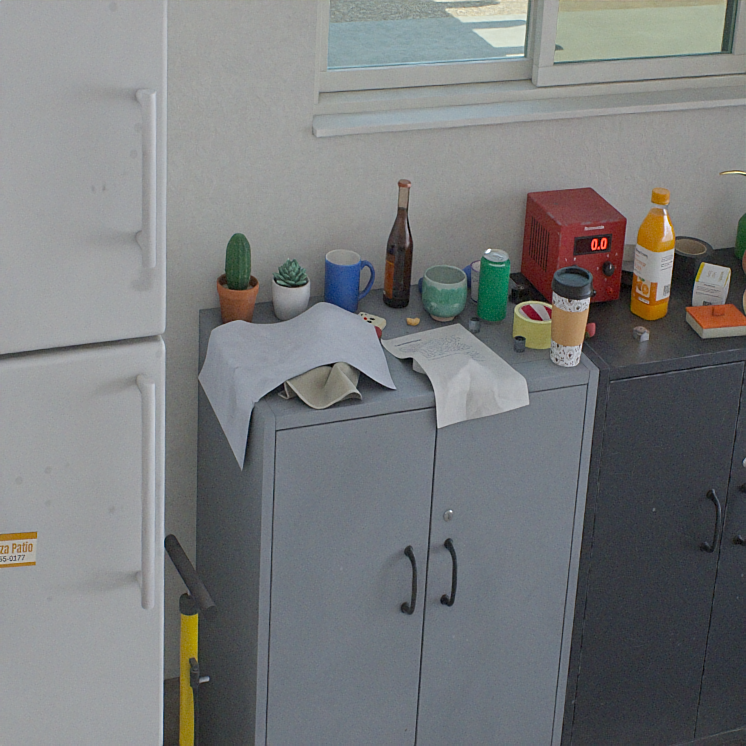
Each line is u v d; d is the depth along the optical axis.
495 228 3.718
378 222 3.588
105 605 2.775
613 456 3.488
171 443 3.560
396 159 3.554
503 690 3.582
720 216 3.971
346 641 3.360
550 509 3.465
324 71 3.548
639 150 3.809
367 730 3.462
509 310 3.597
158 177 2.556
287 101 3.403
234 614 3.413
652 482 3.558
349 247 3.579
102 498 2.704
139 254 2.586
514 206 3.719
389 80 3.618
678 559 3.666
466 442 3.317
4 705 2.759
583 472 3.469
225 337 3.360
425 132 3.561
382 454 3.242
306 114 3.431
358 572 3.314
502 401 3.301
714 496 3.626
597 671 3.678
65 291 2.556
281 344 3.343
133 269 2.591
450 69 3.672
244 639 3.357
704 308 3.622
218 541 3.483
